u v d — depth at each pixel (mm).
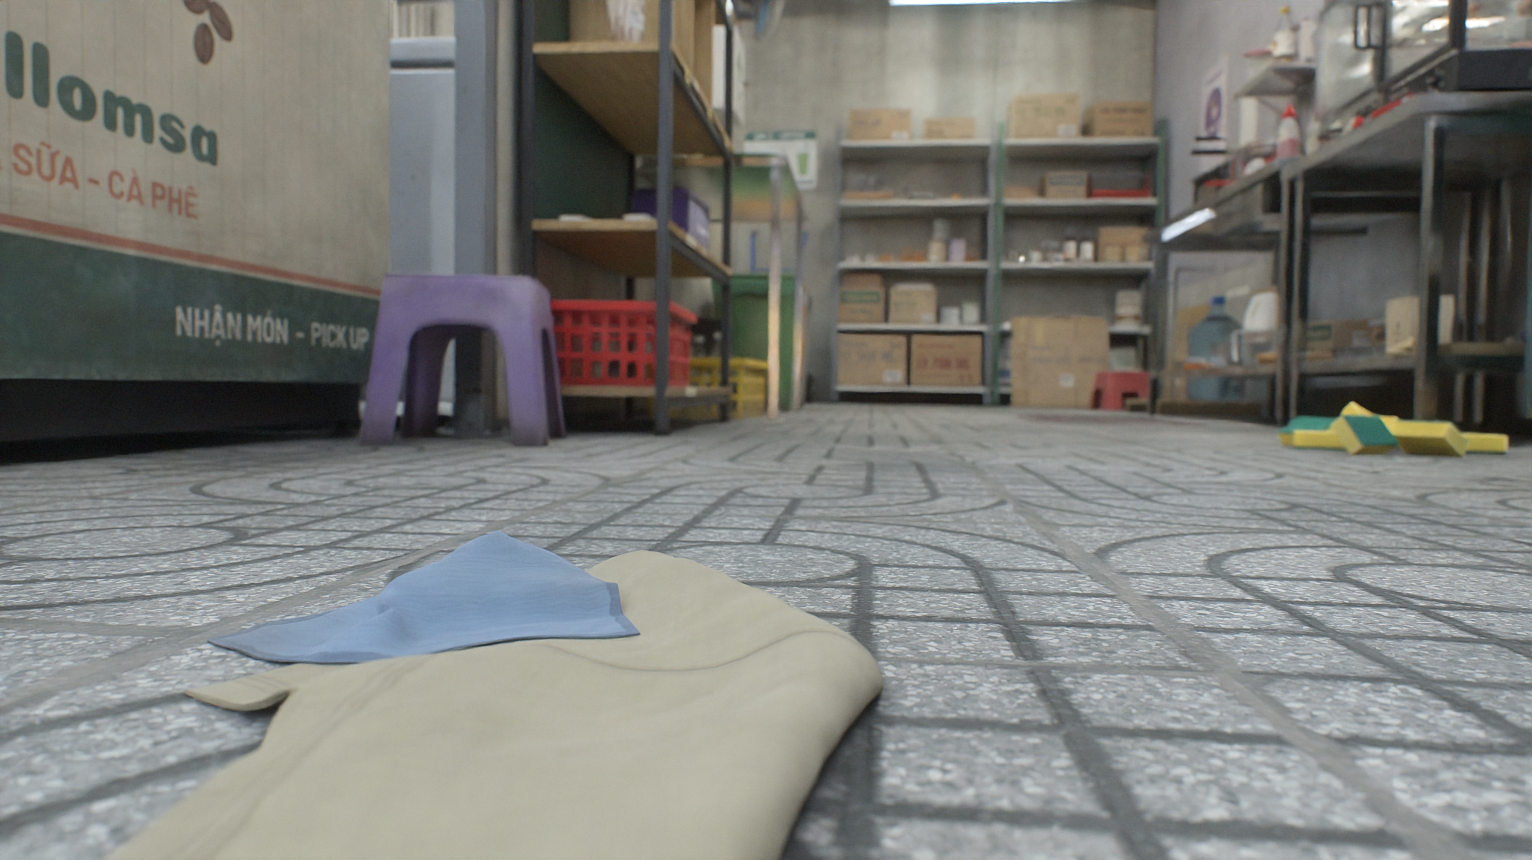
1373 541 699
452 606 392
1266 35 4703
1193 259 5711
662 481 1059
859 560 590
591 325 2450
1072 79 6644
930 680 349
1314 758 280
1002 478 1155
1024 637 411
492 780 214
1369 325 3210
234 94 1436
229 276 1431
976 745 286
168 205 1306
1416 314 2430
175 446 1498
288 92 1567
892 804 244
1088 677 355
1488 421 2871
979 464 1368
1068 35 6638
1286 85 4219
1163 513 842
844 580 528
